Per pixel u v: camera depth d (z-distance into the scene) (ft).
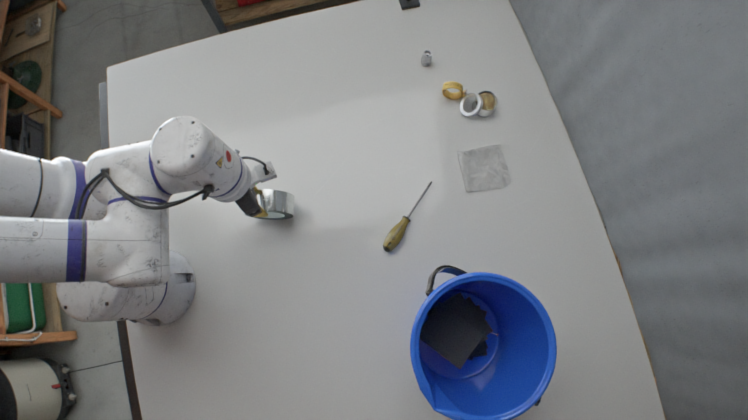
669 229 2.524
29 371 4.941
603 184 3.164
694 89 2.045
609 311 3.111
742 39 1.640
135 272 1.860
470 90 3.608
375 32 3.766
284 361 3.026
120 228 1.886
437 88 3.613
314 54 3.706
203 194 2.136
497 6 3.850
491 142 3.480
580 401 2.937
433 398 2.197
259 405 2.942
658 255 2.712
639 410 2.907
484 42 3.740
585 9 2.798
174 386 2.969
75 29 7.299
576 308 3.120
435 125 3.521
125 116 3.556
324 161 3.437
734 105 1.803
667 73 2.220
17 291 5.051
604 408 2.919
